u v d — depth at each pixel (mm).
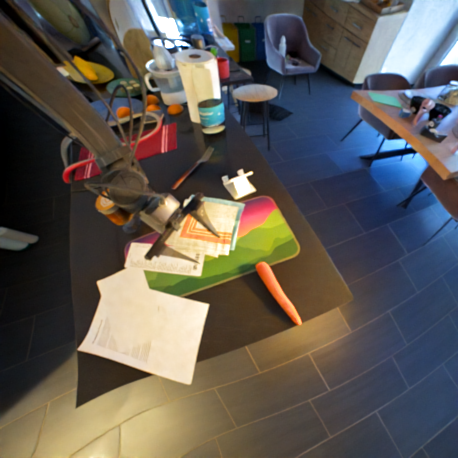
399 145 2194
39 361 1080
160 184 618
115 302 462
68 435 968
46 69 249
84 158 654
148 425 993
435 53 2753
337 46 2608
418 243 1649
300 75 2879
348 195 1777
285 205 613
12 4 230
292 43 2092
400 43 2402
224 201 583
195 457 956
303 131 2101
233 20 2730
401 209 1775
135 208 328
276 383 1174
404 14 2168
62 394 1025
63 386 1038
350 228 1646
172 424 1005
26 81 246
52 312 1190
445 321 1392
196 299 491
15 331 1138
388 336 1333
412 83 3071
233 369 1191
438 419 1114
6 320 1161
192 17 1160
